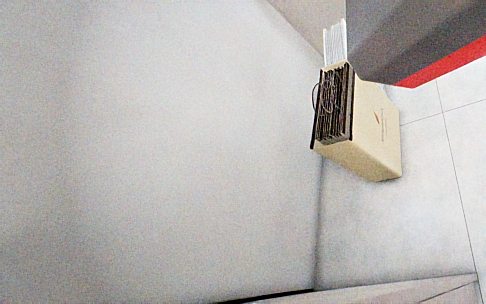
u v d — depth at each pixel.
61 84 0.539
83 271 0.498
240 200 0.792
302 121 1.168
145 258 0.571
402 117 1.140
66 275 0.481
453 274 0.800
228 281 0.702
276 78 1.089
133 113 0.620
